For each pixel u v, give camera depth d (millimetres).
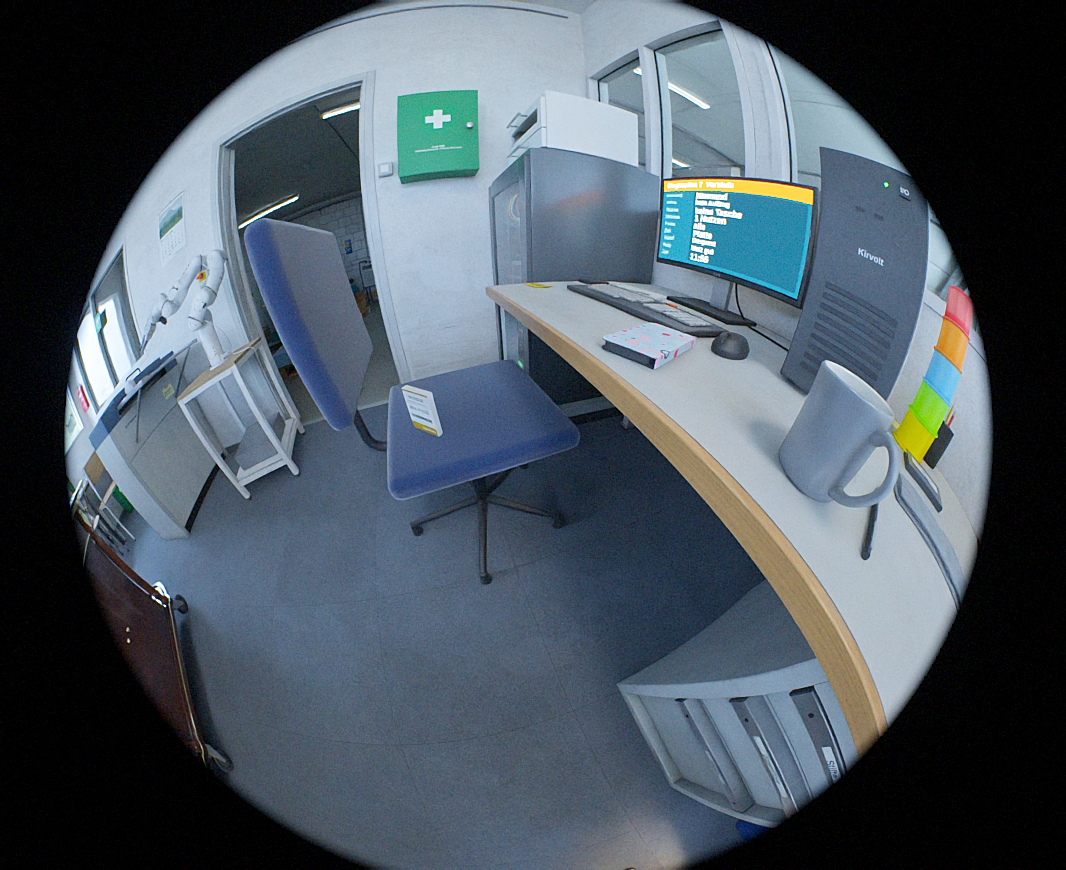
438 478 504
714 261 543
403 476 489
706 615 634
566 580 788
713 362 328
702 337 418
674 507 983
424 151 697
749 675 145
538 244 786
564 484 1104
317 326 312
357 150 1835
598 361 311
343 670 497
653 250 902
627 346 309
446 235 1120
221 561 651
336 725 341
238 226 2018
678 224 594
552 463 1199
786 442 164
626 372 290
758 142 261
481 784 283
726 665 217
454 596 745
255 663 389
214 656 304
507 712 470
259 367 1085
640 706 429
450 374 814
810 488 135
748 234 405
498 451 544
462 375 805
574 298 616
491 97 621
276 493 1019
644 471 1143
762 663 148
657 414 226
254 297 3514
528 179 622
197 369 833
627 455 1225
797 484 146
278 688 359
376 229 958
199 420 941
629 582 766
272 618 555
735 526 155
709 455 184
